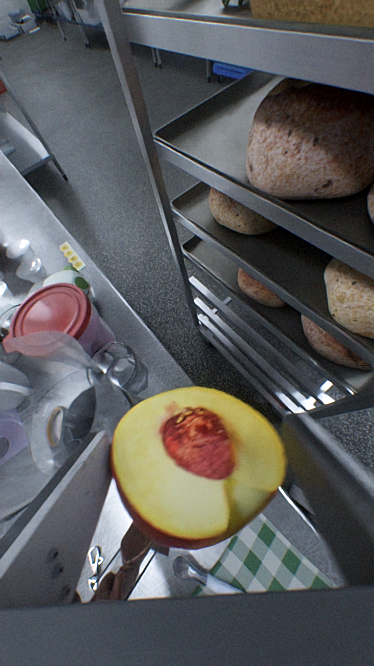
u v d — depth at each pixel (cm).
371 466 98.0
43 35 546.0
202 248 75.7
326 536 6.4
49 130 305.7
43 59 457.8
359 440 102.6
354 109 26.6
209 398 12.1
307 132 28.4
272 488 8.1
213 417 9.9
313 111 27.8
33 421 41.6
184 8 35.4
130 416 10.5
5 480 37.9
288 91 28.9
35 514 5.6
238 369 108.0
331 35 18.1
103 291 52.3
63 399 42.4
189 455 8.5
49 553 5.5
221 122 48.8
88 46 444.4
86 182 234.7
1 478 38.2
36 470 37.8
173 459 8.7
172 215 61.8
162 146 45.2
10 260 62.9
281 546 28.7
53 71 413.4
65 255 59.7
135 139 256.2
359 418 106.2
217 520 7.1
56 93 362.1
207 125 49.3
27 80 416.1
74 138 282.9
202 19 25.2
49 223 67.3
